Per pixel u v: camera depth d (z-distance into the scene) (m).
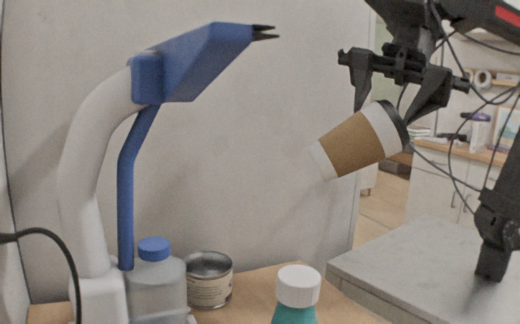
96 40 0.416
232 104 0.519
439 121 2.360
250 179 0.562
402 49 0.395
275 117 0.556
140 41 0.441
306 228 0.637
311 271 0.254
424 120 6.324
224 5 0.478
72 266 0.231
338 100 0.603
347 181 0.655
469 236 0.710
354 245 2.613
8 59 0.371
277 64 0.536
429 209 2.040
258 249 0.600
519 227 0.496
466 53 2.095
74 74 0.414
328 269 0.607
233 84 0.512
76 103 0.423
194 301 0.460
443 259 0.612
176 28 0.457
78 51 0.409
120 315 0.299
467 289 0.507
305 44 0.549
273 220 0.600
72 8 0.392
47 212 0.435
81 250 0.283
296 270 0.255
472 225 1.766
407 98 6.650
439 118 2.358
